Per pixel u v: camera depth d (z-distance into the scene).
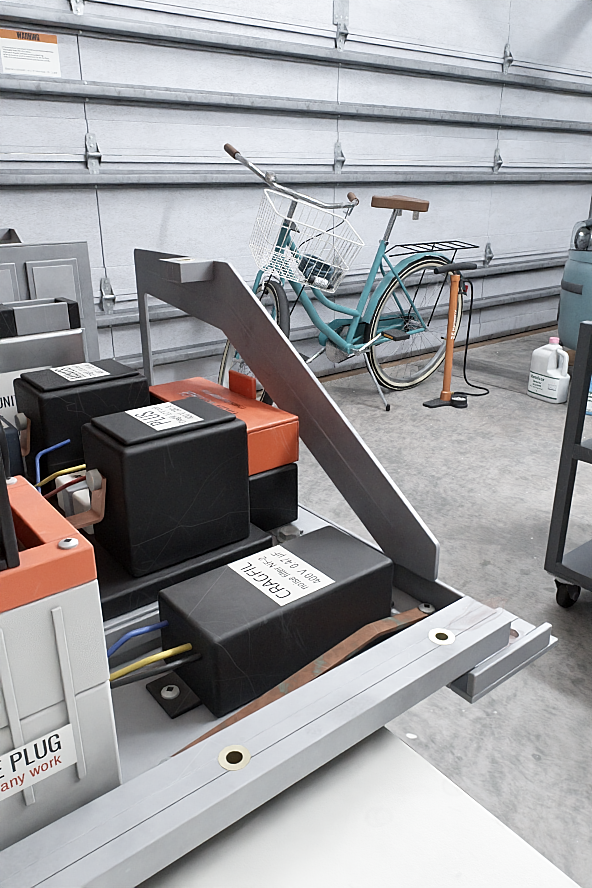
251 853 0.239
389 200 2.820
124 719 0.281
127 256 2.792
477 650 0.303
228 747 0.245
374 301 3.029
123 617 0.309
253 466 0.365
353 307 3.642
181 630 0.287
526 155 4.154
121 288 2.806
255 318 0.412
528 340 4.438
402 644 0.299
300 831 0.247
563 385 3.155
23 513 0.224
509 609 1.668
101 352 2.839
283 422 0.369
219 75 2.814
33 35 2.353
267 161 3.053
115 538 0.322
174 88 2.698
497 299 4.308
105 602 0.302
